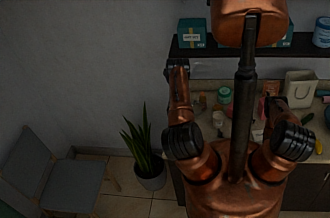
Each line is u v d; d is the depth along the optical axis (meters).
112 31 1.653
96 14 1.576
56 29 1.693
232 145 0.744
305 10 1.359
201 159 0.855
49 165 2.342
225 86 1.763
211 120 1.685
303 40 1.387
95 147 2.663
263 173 0.853
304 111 1.626
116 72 1.901
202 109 1.732
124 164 2.630
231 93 1.726
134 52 1.751
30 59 1.920
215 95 1.839
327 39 1.279
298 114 1.616
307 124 1.552
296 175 1.584
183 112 0.858
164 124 2.248
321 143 1.443
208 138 1.590
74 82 2.036
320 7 1.329
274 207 0.824
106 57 1.813
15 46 1.844
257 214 0.804
